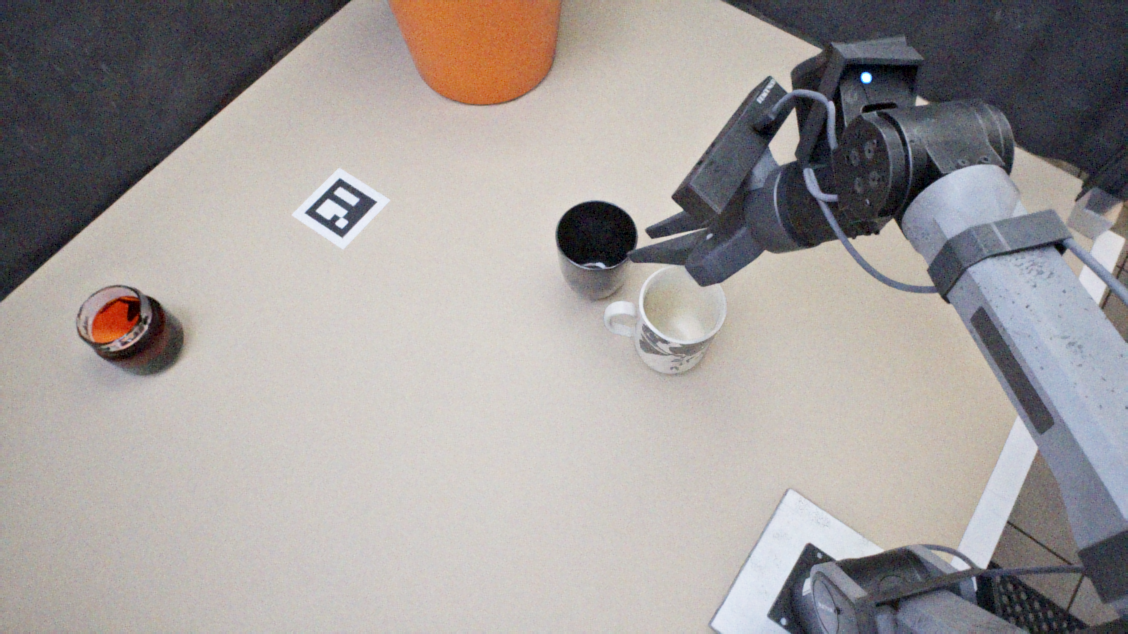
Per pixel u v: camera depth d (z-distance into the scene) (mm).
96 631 618
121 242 787
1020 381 295
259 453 687
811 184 440
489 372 725
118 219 800
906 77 412
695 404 711
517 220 802
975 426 703
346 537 655
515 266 777
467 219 802
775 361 732
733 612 619
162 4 741
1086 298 299
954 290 331
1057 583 1448
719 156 464
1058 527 1496
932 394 717
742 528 660
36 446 688
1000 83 805
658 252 593
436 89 866
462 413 706
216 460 684
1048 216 317
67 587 633
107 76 723
